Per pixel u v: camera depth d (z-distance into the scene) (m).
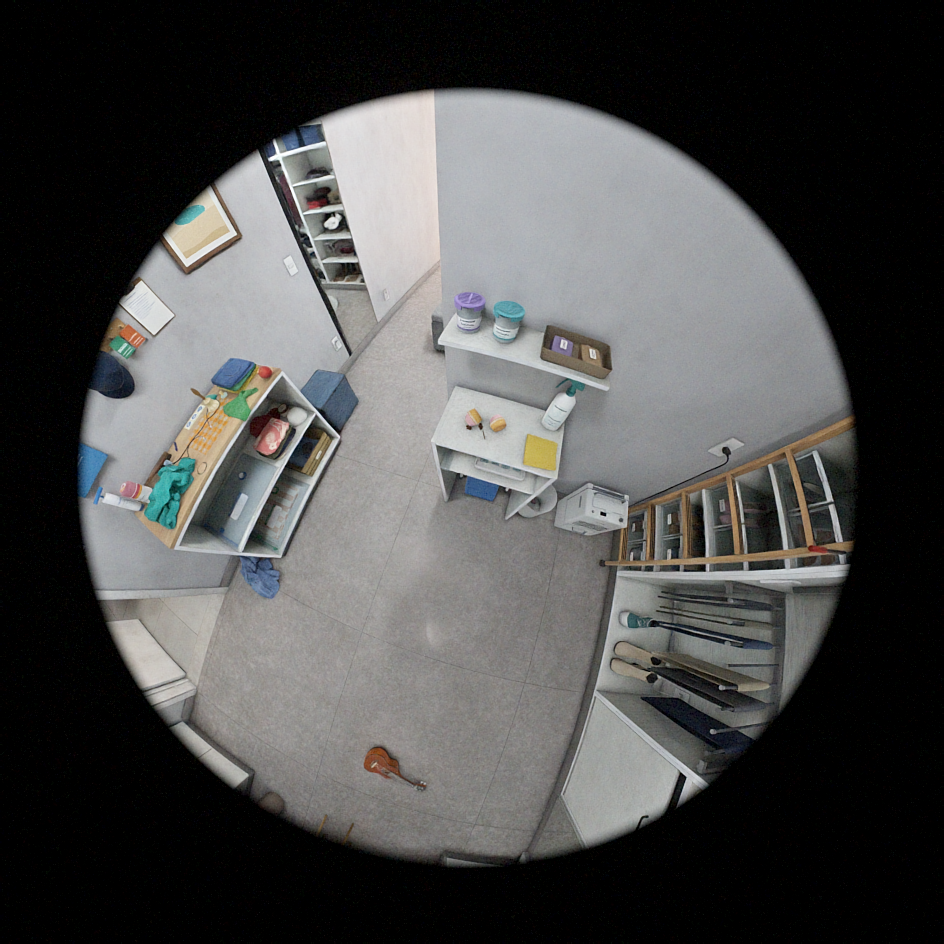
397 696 1.187
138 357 0.560
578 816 0.672
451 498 1.704
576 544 1.612
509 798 0.925
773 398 0.445
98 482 0.502
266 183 0.681
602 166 0.229
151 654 0.929
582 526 1.419
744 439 0.623
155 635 1.079
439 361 2.230
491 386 0.888
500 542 1.600
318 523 1.579
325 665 1.221
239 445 1.251
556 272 0.443
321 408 1.552
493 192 0.322
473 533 1.616
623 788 0.598
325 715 1.089
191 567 1.033
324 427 1.610
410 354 2.258
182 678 1.002
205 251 0.627
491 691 1.228
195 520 1.029
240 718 0.982
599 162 0.225
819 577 0.352
